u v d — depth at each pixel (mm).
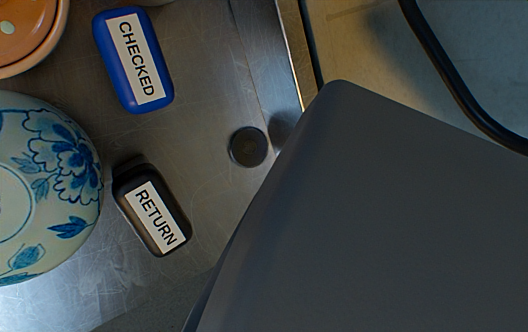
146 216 256
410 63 210
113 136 313
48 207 217
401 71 218
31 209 210
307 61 279
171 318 1362
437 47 160
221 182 366
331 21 259
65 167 221
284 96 305
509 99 166
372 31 227
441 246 52
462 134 79
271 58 299
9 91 216
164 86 244
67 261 318
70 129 228
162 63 242
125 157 321
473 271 51
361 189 54
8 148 202
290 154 59
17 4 208
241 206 381
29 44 213
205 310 58
